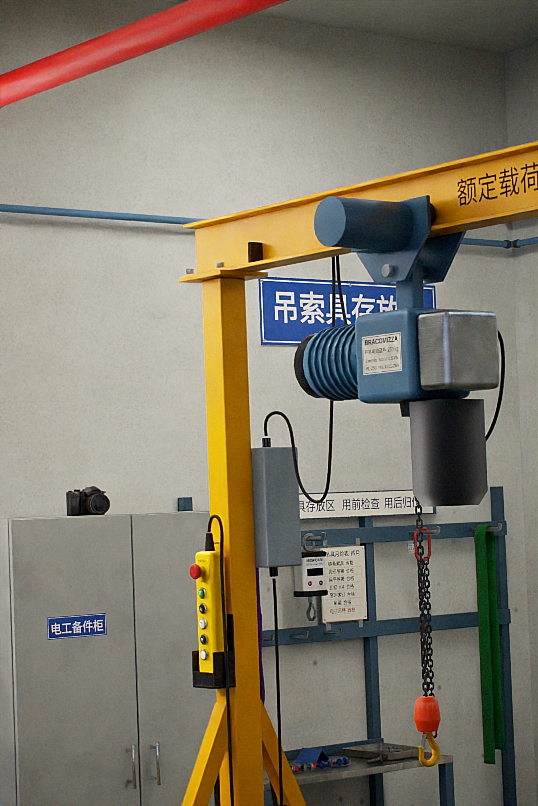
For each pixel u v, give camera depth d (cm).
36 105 669.0
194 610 641.4
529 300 798.6
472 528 774.3
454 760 769.3
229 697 477.8
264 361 723.1
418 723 424.3
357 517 746.2
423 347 415.3
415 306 427.5
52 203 670.6
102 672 618.0
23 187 663.8
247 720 477.9
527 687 796.5
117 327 683.9
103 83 686.6
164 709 631.7
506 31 772.8
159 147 699.8
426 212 417.9
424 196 418.4
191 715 638.1
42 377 663.8
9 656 601.5
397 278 425.4
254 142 726.6
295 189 737.4
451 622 766.1
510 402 800.6
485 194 411.1
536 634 795.4
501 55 809.8
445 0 720.7
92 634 616.5
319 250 449.8
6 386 654.9
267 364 723.9
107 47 530.9
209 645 475.0
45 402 663.9
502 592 785.5
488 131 802.4
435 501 416.6
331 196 413.3
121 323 685.0
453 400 415.0
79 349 673.7
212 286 483.5
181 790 633.8
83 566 616.1
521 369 802.3
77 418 671.4
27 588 603.1
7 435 654.0
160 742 629.9
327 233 414.3
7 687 602.5
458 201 417.8
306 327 735.7
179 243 702.6
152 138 698.1
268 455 480.6
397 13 737.5
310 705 726.5
